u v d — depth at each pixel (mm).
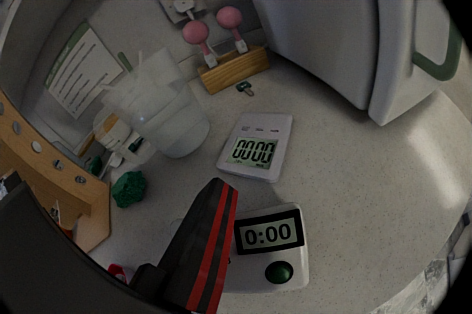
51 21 115
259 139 160
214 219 52
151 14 243
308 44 145
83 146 347
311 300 59
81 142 459
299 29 141
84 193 216
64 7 115
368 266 53
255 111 199
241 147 164
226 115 220
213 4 252
